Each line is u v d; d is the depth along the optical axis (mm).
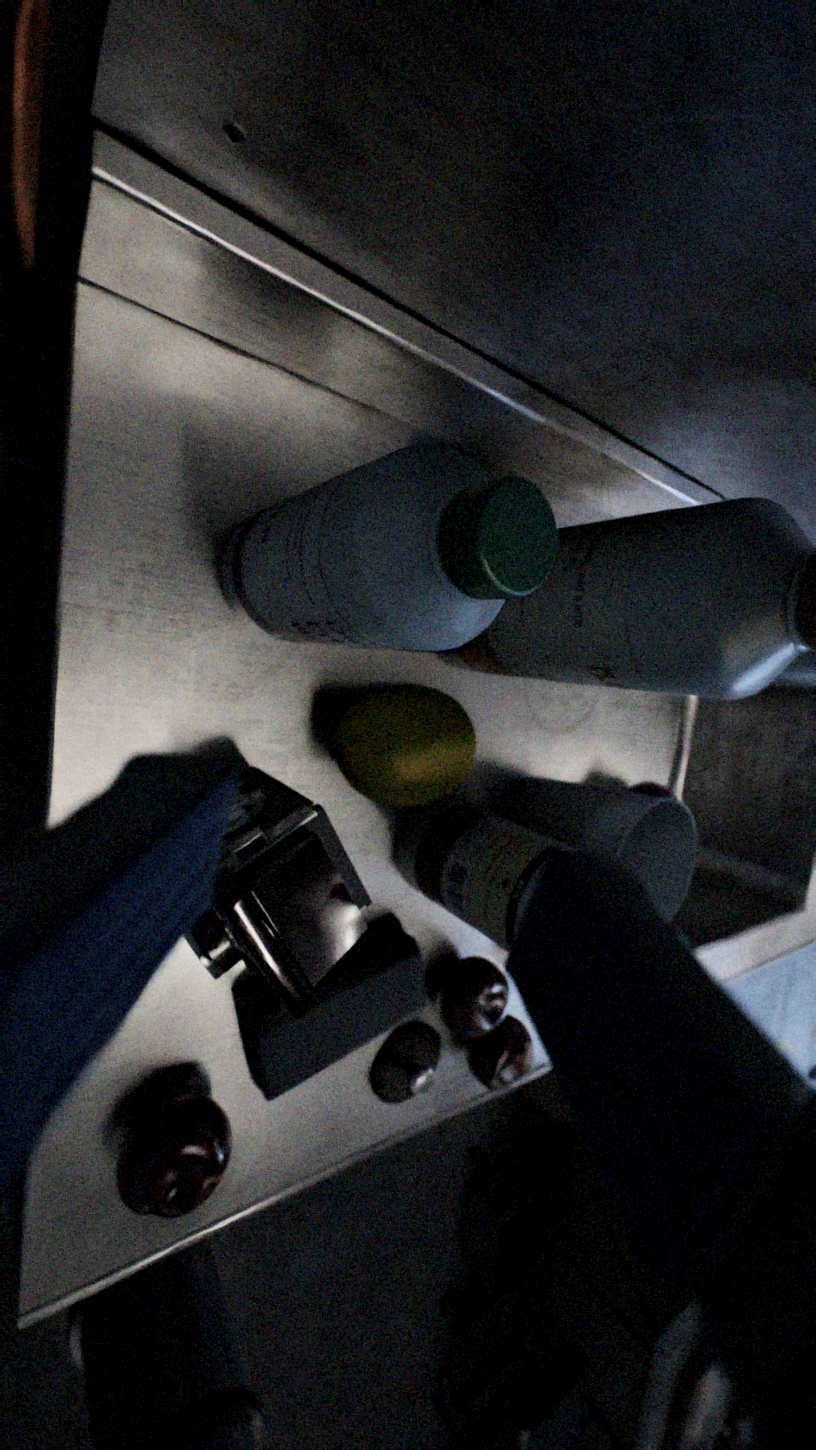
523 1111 2108
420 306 259
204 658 303
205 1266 633
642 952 62
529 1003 78
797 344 254
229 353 285
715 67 149
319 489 217
